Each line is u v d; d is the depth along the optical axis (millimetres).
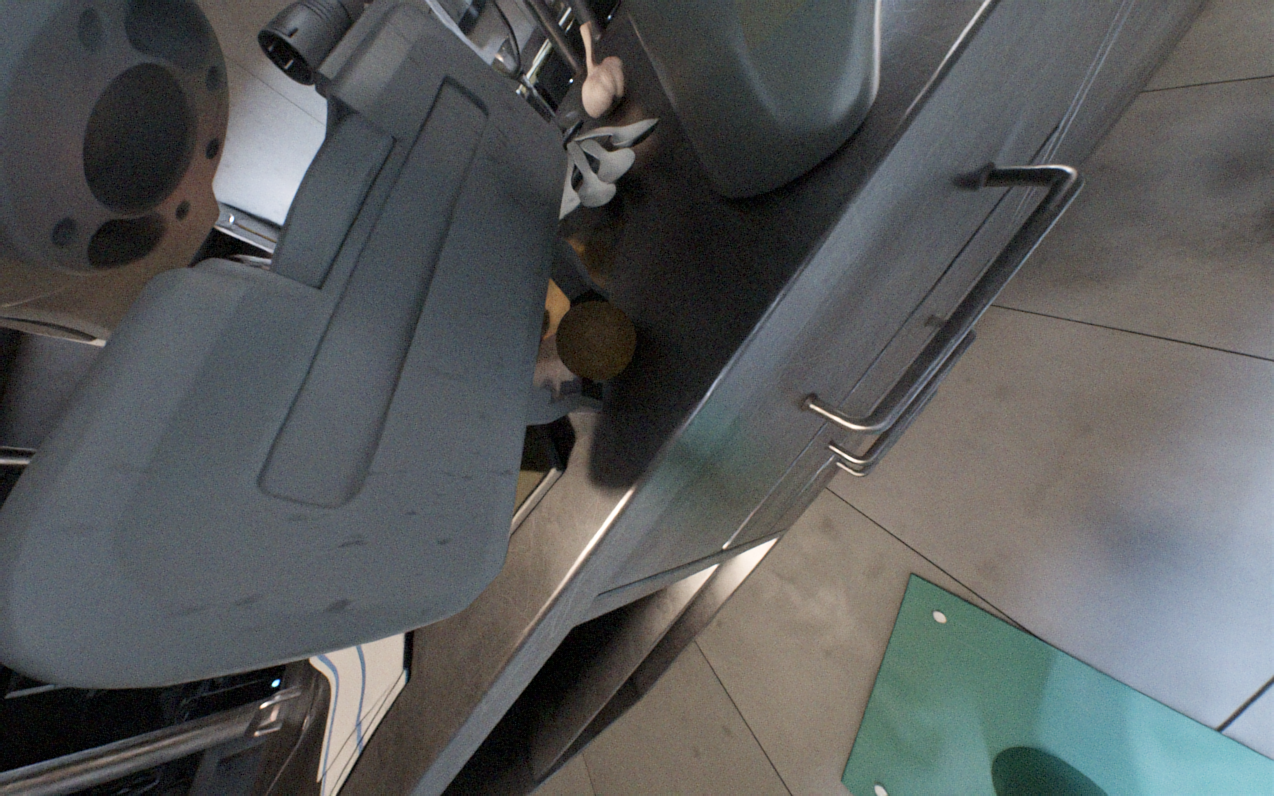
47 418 1301
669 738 724
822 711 571
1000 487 527
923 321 314
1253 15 502
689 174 169
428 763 134
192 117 61
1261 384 394
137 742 275
